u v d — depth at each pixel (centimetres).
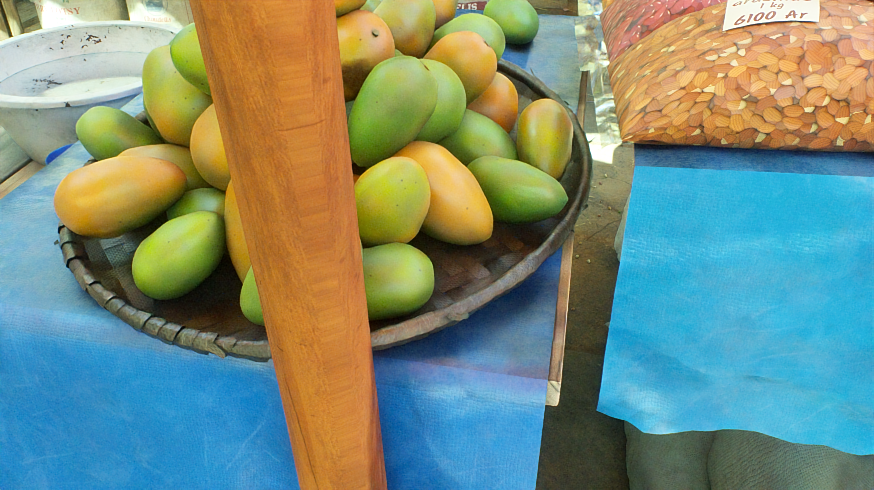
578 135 65.5
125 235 56.6
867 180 45.7
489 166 55.2
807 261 47.8
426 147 51.9
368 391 37.3
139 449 52.5
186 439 50.8
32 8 257.4
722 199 47.7
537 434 44.9
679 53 50.1
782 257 48.1
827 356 51.2
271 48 24.5
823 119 46.1
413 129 51.6
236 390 48.4
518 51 90.1
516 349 46.7
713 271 49.3
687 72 47.8
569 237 57.4
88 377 50.1
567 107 70.5
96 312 49.6
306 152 27.4
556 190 54.2
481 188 55.3
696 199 48.1
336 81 27.2
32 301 50.5
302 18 24.5
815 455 86.6
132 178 49.0
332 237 30.2
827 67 45.2
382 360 46.1
